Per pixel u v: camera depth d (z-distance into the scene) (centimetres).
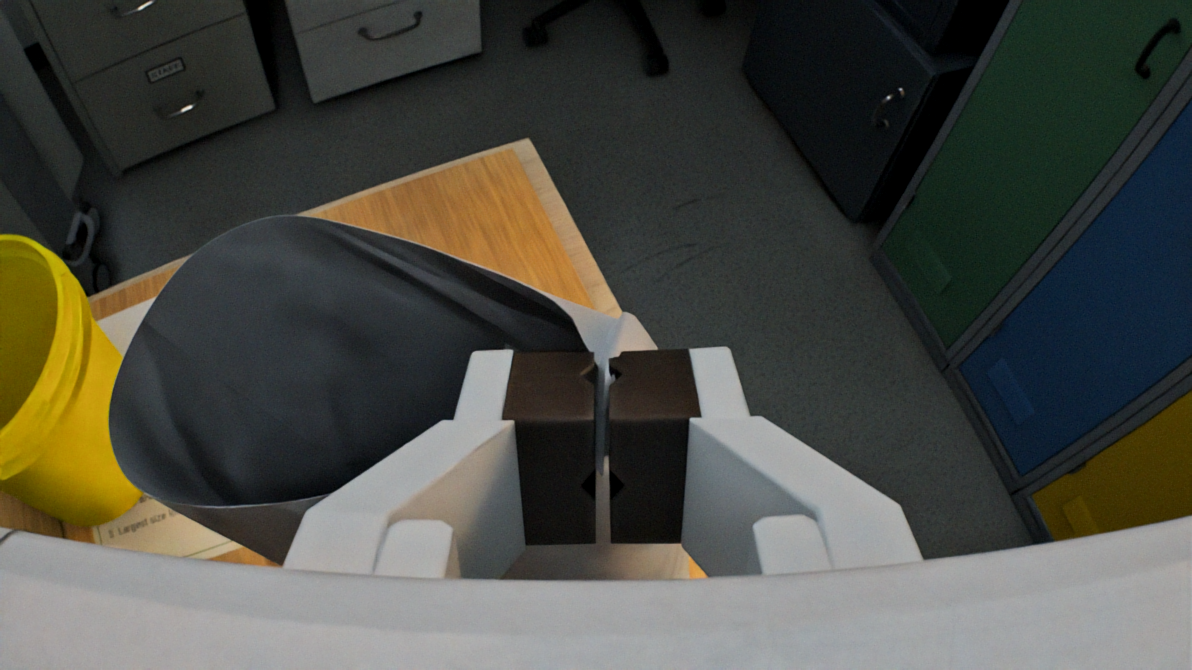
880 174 150.0
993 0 117.8
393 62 172.4
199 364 13.9
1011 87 106.7
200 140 171.5
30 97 110.6
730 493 7.7
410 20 163.9
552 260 69.5
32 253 45.6
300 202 163.9
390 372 17.9
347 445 18.4
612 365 9.1
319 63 162.4
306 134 173.2
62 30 124.4
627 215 166.5
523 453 8.3
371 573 5.9
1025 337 123.1
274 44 187.9
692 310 156.5
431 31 169.4
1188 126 76.9
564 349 14.4
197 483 13.5
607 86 184.4
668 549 15.8
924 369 153.1
